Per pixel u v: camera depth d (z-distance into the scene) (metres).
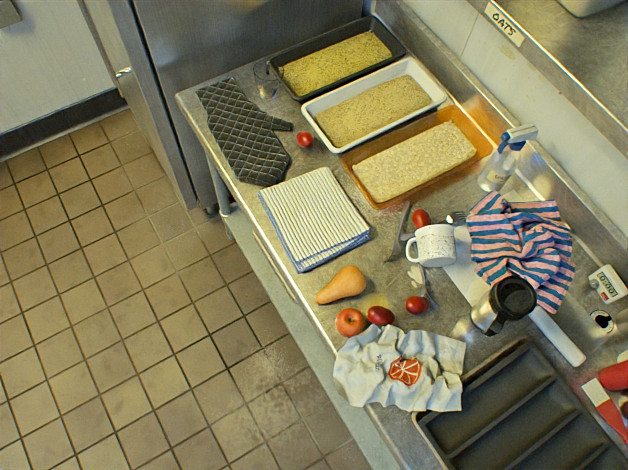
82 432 1.811
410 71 1.412
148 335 1.976
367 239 1.184
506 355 1.078
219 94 1.354
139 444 1.802
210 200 2.029
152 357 1.939
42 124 2.273
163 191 2.260
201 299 2.052
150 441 1.808
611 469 0.979
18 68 1.997
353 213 1.197
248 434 1.831
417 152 1.290
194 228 2.190
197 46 1.345
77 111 2.322
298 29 1.497
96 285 2.057
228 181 1.250
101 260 2.106
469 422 1.013
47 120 2.270
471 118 1.354
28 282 2.052
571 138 1.136
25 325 1.974
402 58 1.447
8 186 2.248
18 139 2.267
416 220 1.147
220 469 1.780
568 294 1.135
